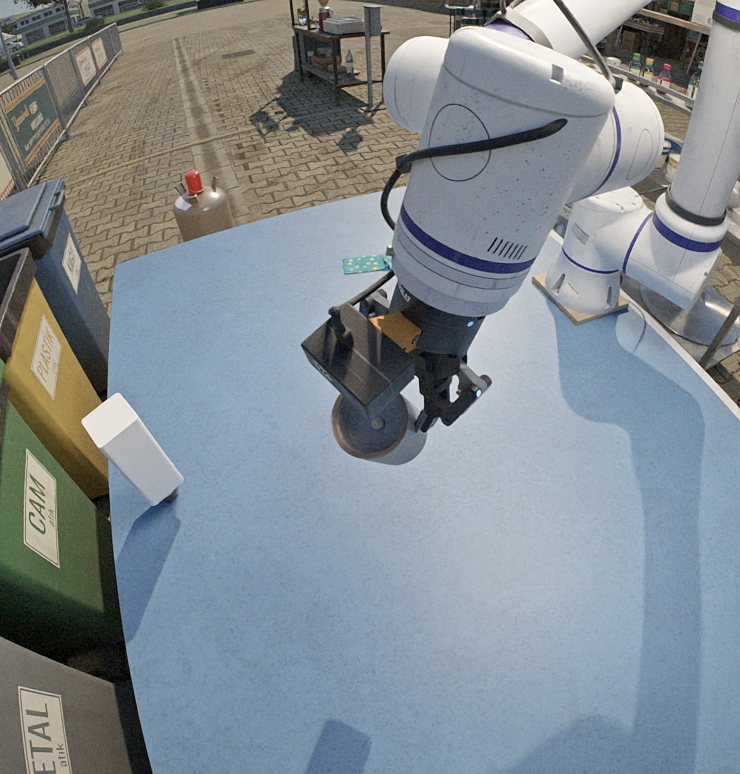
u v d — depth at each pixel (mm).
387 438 448
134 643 607
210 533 739
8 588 690
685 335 1685
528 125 197
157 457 672
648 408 869
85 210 3239
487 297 288
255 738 521
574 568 670
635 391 901
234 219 2871
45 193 1431
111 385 974
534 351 988
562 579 660
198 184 2107
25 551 756
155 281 1232
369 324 310
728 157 583
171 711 540
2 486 756
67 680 734
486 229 247
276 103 4711
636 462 789
